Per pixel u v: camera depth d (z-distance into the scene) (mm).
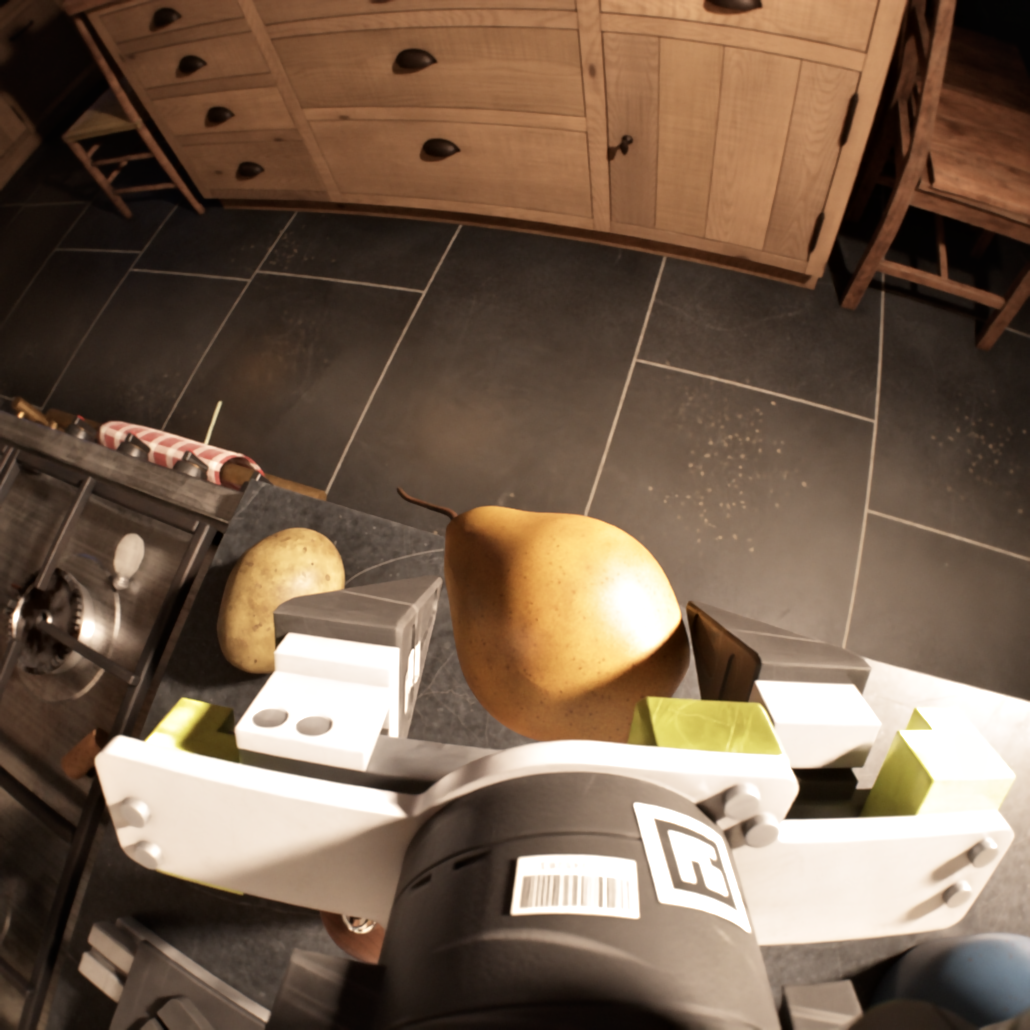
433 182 1586
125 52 1351
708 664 153
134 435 612
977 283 1453
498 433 1495
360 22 1156
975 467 1271
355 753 98
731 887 73
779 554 1283
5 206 2488
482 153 1440
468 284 1686
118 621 482
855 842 87
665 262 1616
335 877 96
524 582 161
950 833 86
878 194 1617
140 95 1506
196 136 1635
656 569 170
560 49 1101
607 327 1562
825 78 946
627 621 155
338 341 1684
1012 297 1188
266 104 1457
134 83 1462
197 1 1164
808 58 924
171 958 303
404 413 1558
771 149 1144
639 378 1493
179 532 505
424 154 1498
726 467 1375
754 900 92
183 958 333
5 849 420
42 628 436
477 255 1724
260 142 1605
